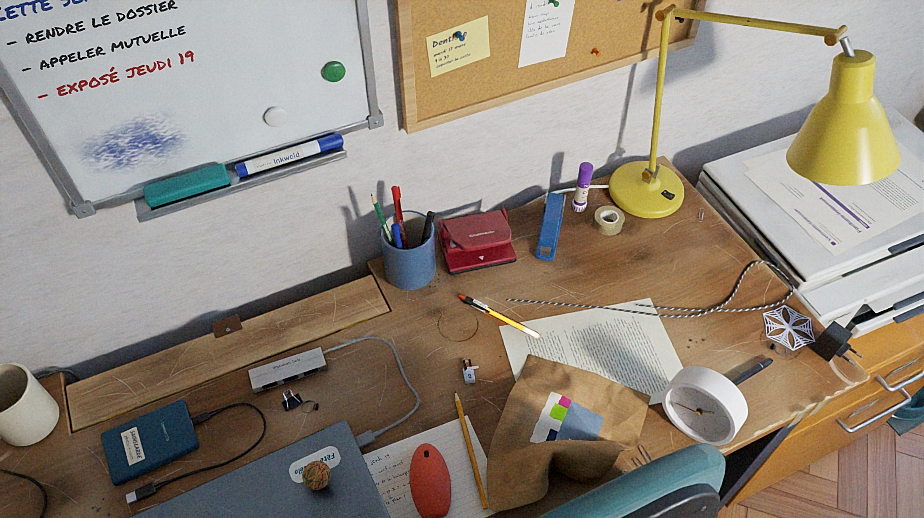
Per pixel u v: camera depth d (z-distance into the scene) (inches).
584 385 38.86
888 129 34.27
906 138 51.46
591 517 26.48
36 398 35.79
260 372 39.20
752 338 41.24
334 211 41.38
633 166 48.79
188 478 36.04
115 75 29.35
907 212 46.90
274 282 43.56
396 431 37.64
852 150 34.04
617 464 36.54
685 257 44.93
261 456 36.77
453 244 43.84
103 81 29.31
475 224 43.61
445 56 36.01
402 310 42.40
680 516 28.42
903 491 65.25
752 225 47.24
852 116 33.68
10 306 36.06
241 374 39.72
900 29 54.03
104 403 38.59
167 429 37.14
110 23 27.75
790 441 51.98
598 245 45.53
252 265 41.63
